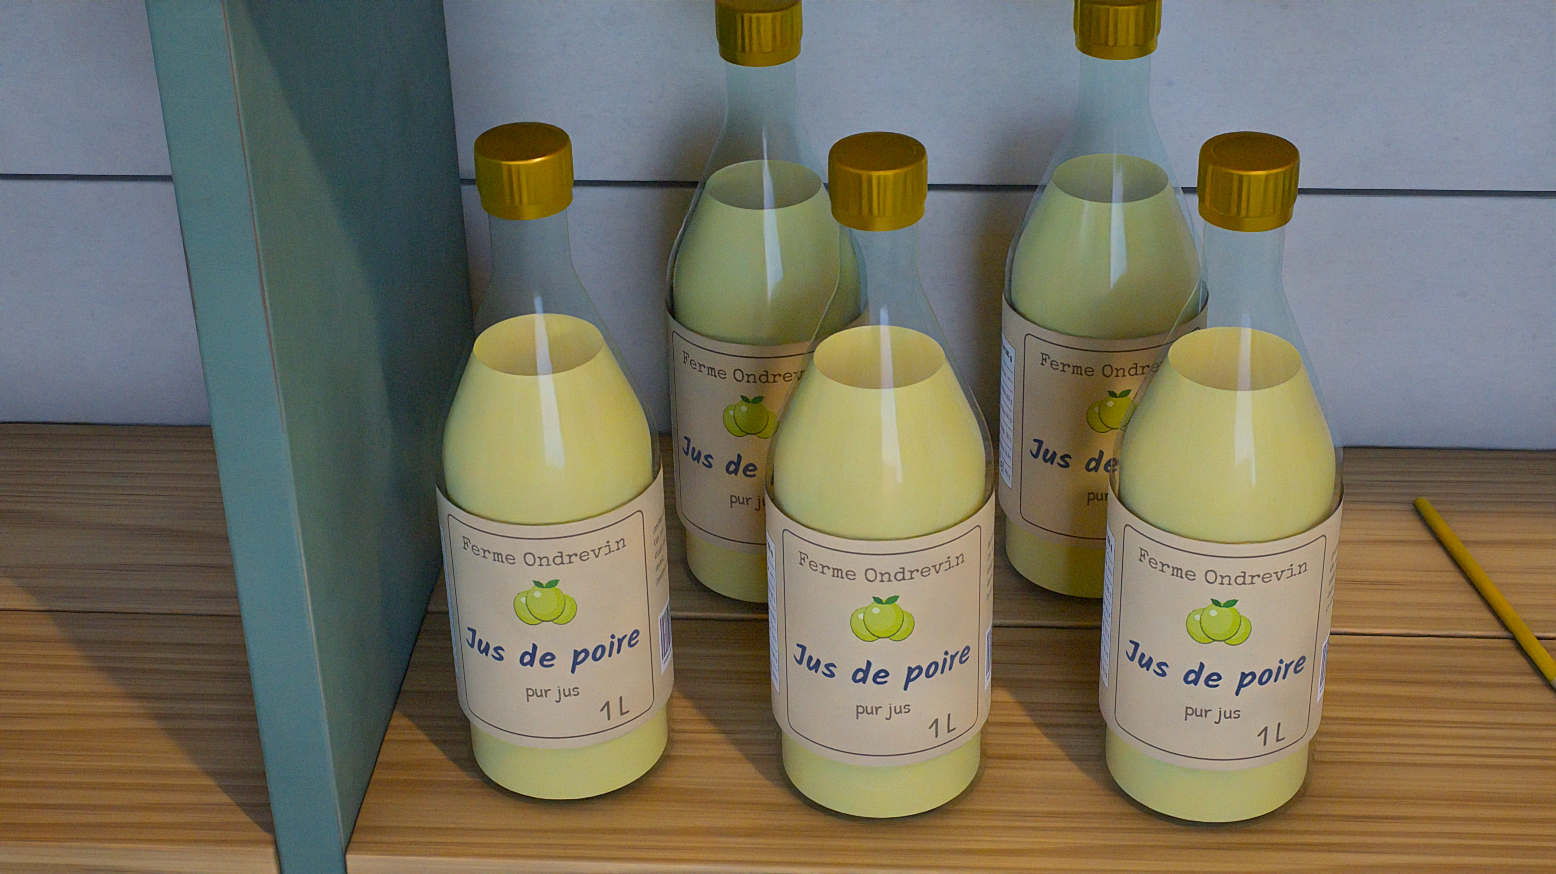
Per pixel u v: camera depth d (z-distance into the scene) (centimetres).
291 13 94.3
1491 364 126.3
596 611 101.3
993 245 125.1
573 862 103.6
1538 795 105.7
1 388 133.3
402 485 113.6
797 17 106.8
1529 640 113.5
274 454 95.1
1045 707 111.4
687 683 113.5
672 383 114.9
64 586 120.9
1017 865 102.7
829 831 104.8
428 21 117.1
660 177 124.5
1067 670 113.7
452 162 122.9
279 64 92.8
